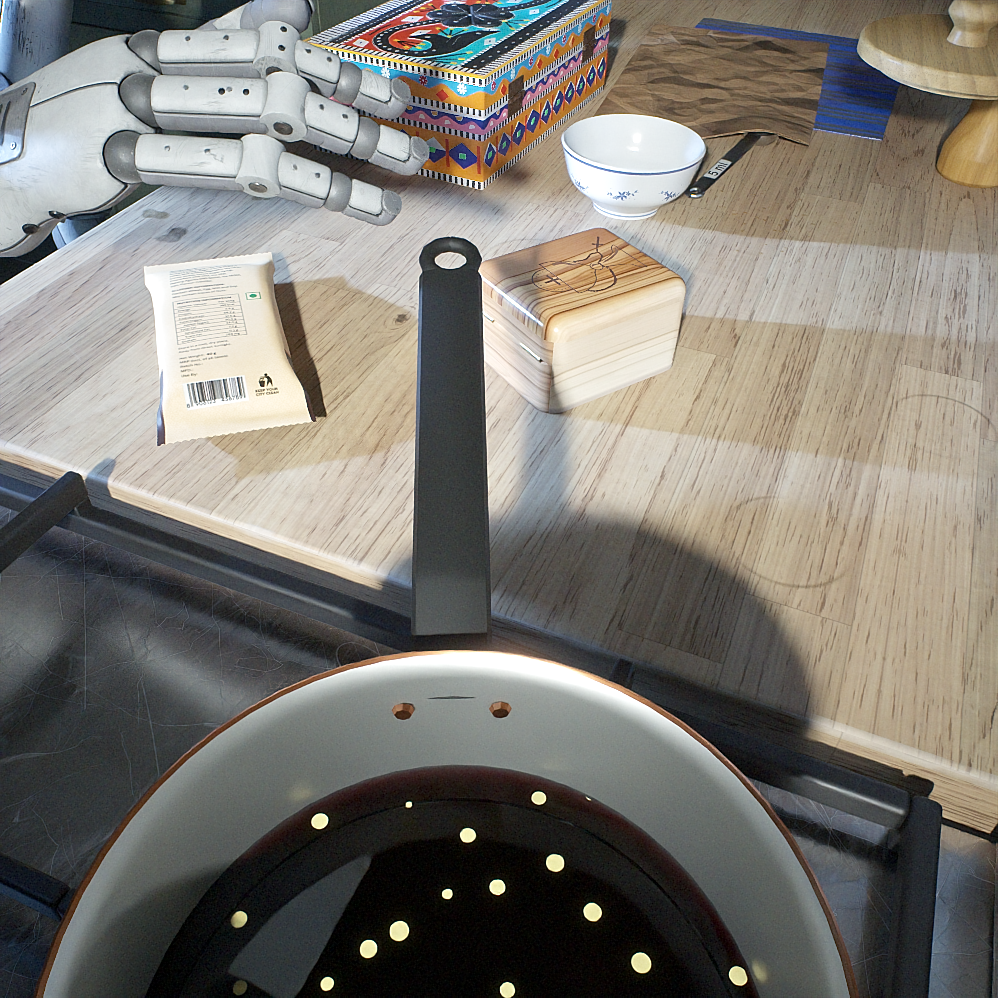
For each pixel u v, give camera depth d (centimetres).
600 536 42.6
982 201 69.6
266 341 49.3
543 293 47.6
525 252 50.7
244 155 34.4
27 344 52.8
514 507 43.9
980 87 54.3
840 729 35.4
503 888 25.3
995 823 35.0
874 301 58.5
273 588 39.8
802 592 40.3
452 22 71.8
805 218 66.8
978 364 53.6
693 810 24.2
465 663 25.0
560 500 44.3
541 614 39.1
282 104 34.4
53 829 34.2
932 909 30.2
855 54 93.6
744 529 43.1
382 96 37.3
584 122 67.1
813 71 89.1
